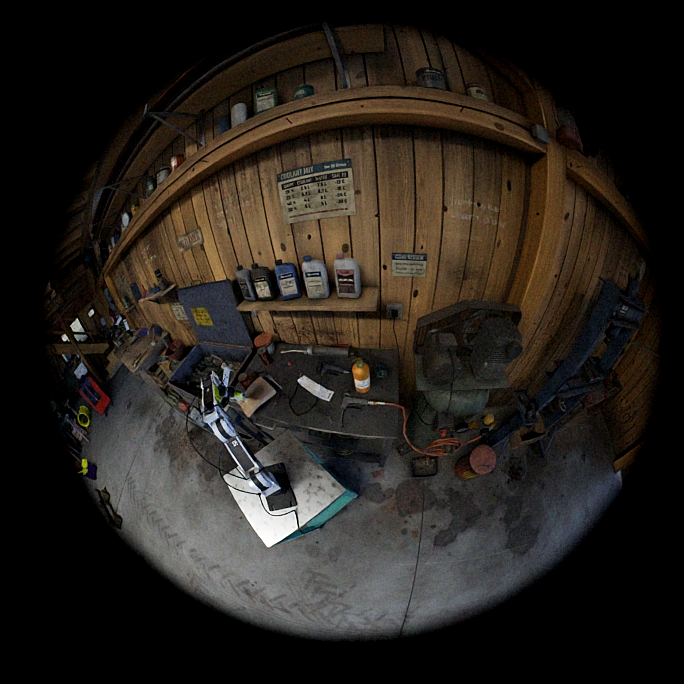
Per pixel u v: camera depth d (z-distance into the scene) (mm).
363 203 704
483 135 352
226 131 371
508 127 236
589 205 282
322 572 540
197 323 1264
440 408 789
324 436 1102
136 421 1336
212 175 608
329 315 1124
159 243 891
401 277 902
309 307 846
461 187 566
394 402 878
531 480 792
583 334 446
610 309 258
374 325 1121
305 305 852
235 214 773
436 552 600
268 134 415
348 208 724
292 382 1020
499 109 192
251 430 1192
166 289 1047
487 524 658
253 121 361
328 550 714
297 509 486
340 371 1037
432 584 349
